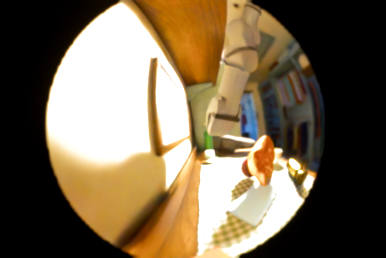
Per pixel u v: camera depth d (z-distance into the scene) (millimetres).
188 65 427
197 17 121
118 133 89
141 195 98
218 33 191
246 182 197
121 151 89
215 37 217
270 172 133
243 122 4124
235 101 179
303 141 433
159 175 167
